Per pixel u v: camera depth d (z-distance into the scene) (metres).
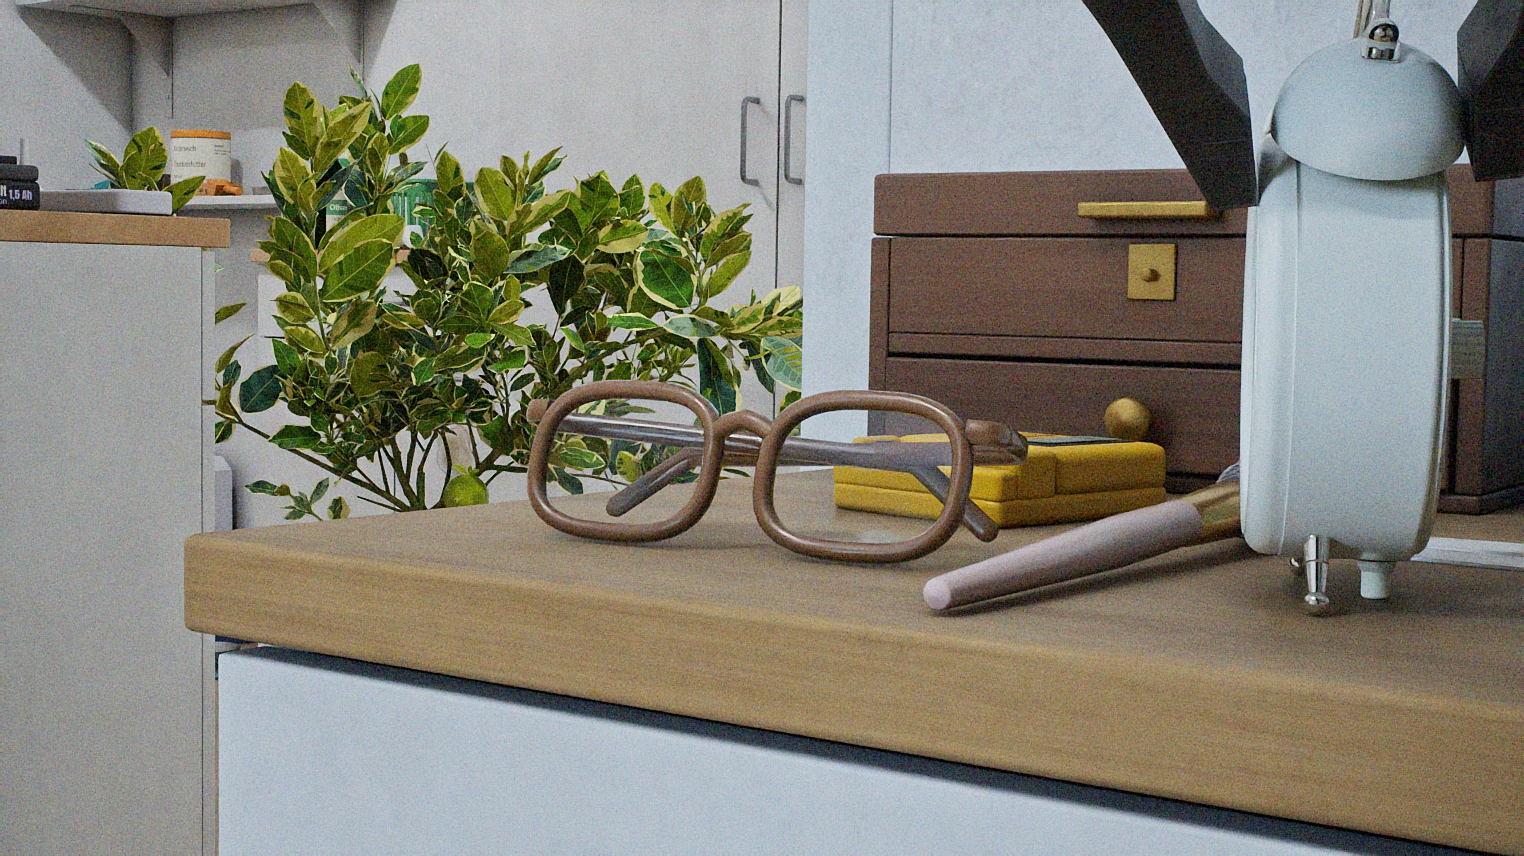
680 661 0.439
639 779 0.450
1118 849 0.383
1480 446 0.627
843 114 0.975
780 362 2.745
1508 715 0.339
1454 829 0.344
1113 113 0.894
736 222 2.746
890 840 0.412
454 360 2.642
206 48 5.039
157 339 1.995
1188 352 0.676
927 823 0.407
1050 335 0.703
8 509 1.878
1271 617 0.425
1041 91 0.914
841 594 0.448
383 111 2.864
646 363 3.036
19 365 1.879
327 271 2.730
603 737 0.455
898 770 0.414
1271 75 0.852
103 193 1.987
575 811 0.461
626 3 3.493
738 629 0.430
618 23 3.505
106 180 4.927
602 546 0.522
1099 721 0.382
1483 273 0.624
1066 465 0.588
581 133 3.564
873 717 0.411
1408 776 0.348
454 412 2.723
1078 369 0.694
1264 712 0.363
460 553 0.504
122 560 1.977
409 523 0.565
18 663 1.895
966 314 0.720
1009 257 0.710
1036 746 0.390
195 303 2.028
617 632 0.449
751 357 2.743
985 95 0.930
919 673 0.404
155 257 1.989
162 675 2.021
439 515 0.585
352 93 4.748
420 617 0.484
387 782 0.496
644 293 2.780
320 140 2.717
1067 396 0.697
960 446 0.487
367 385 2.759
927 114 0.949
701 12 3.402
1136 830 0.381
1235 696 0.366
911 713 0.406
